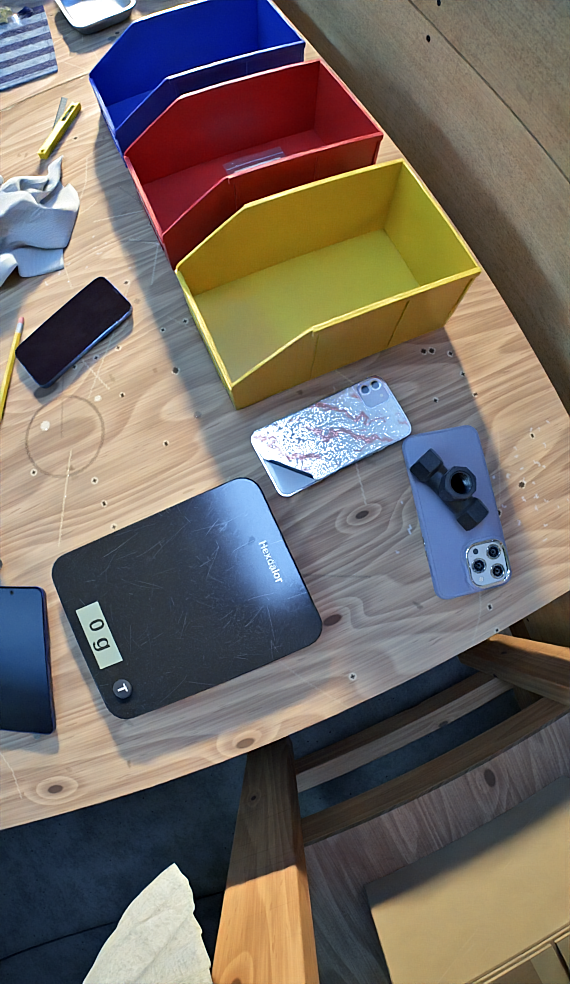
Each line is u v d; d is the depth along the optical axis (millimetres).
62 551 517
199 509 508
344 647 504
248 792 815
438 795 633
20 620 494
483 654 1012
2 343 557
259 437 531
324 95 534
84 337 549
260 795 782
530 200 537
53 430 539
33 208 546
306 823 693
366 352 542
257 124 567
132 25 515
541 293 606
